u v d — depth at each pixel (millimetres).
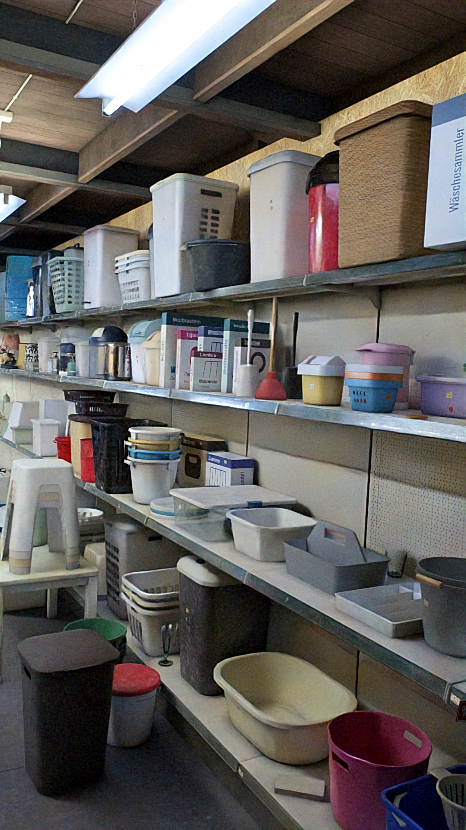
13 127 4086
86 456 4355
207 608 3139
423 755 2369
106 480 4011
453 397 2180
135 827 2543
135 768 2912
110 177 4644
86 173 4314
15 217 5994
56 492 3786
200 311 4452
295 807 2410
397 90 2882
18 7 2678
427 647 1978
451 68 2626
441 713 2518
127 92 2097
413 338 2661
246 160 3961
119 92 2229
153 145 4300
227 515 2933
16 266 7021
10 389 9052
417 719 2622
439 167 1928
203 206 3635
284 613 3419
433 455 2565
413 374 2659
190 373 3418
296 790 2470
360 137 2323
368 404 2268
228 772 2781
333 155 2625
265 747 2694
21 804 2643
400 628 2037
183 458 4054
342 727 2494
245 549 2865
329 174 2590
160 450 3724
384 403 2261
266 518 3091
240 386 3052
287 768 2643
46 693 2646
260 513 3078
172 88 2951
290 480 3381
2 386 9508
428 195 1961
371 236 2293
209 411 4135
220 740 2818
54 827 2522
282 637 3427
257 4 1622
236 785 2724
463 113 1860
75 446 4692
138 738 3075
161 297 3865
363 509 2906
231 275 3281
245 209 3965
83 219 6287
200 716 3003
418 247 2216
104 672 2753
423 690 2597
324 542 2608
